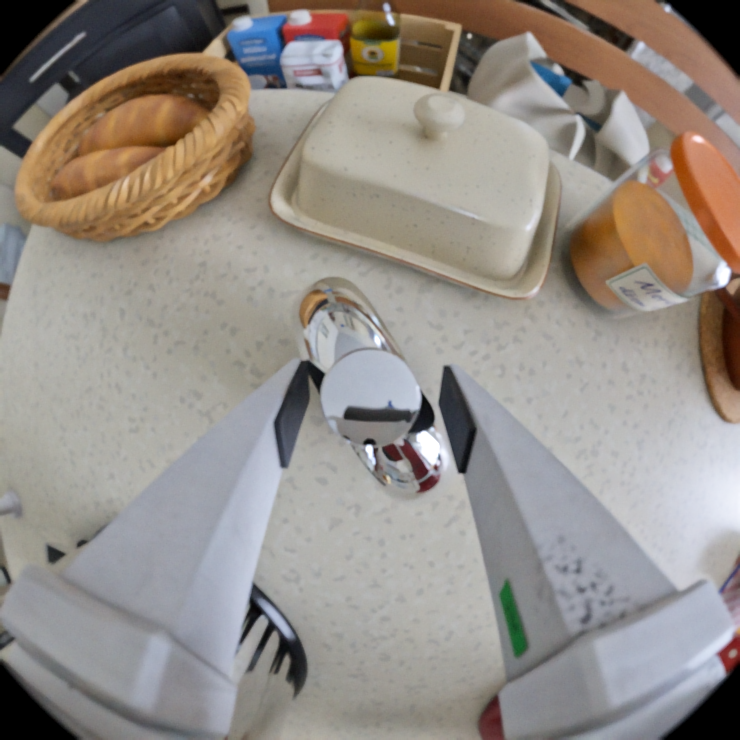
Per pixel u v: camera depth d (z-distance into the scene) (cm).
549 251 16.7
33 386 19.3
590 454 18.0
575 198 18.7
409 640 17.8
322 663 17.8
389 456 9.0
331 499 18.4
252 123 17.6
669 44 17.2
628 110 29.8
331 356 9.0
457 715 17.2
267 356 18.8
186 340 19.0
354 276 18.8
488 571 5.2
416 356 18.6
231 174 18.3
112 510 18.7
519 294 16.6
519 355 18.4
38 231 20.1
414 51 38.6
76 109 14.6
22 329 19.6
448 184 13.1
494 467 5.6
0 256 70.5
